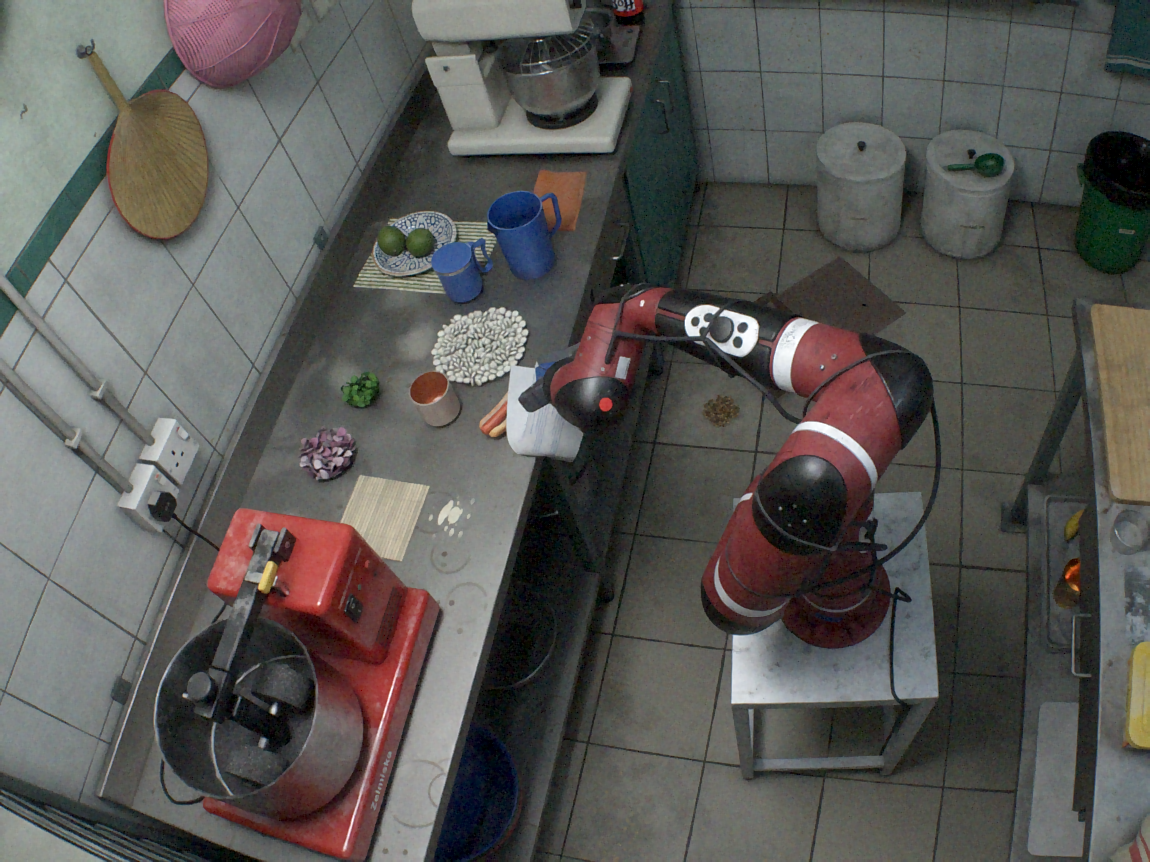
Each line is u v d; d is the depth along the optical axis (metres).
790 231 2.996
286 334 1.829
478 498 1.618
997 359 2.552
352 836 1.239
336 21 1.880
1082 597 1.429
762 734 2.122
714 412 2.658
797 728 2.111
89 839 1.024
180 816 1.383
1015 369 2.519
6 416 1.157
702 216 3.116
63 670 1.285
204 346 1.603
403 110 2.197
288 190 1.805
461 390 1.762
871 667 1.468
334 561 1.239
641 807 2.084
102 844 1.018
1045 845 1.606
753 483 1.309
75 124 1.215
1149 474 1.355
